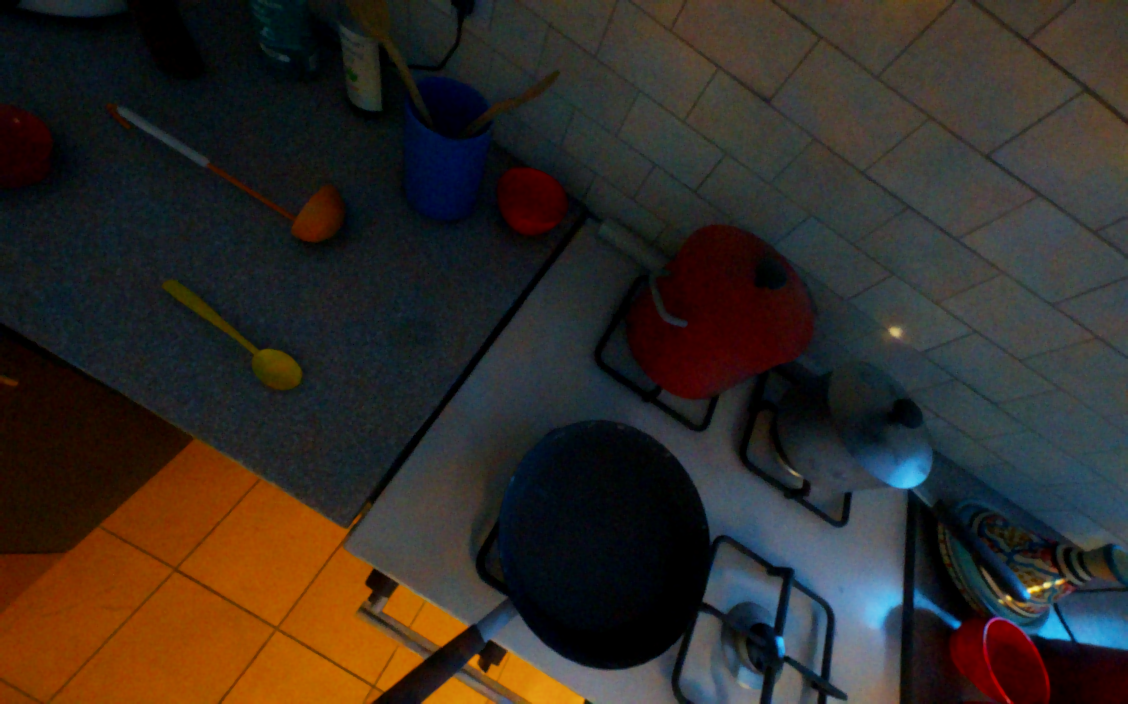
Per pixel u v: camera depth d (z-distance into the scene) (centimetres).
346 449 49.4
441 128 62.8
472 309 61.6
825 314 70.7
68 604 101.9
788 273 55.8
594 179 72.3
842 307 68.3
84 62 57.5
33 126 50.2
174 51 58.1
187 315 49.5
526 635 48.5
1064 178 45.7
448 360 57.5
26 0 55.0
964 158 47.9
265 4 58.2
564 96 63.8
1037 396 64.6
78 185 51.4
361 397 52.1
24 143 50.9
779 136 54.5
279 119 63.6
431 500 50.8
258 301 52.6
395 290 58.9
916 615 65.5
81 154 52.8
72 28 58.8
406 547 48.1
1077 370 59.4
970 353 64.2
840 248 61.4
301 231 52.7
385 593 49.2
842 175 54.4
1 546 83.2
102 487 96.6
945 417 74.9
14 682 95.1
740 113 54.6
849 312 68.3
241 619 109.8
